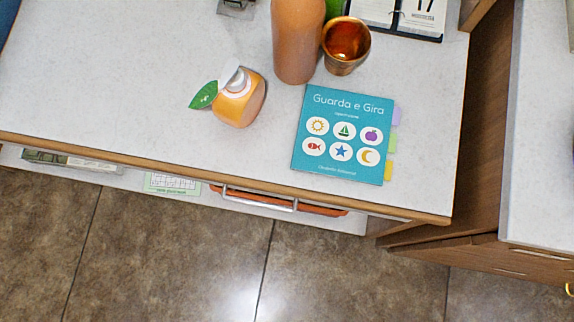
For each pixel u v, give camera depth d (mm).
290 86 770
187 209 1492
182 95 762
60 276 1430
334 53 781
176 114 753
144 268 1442
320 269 1451
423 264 1461
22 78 765
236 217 1488
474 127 788
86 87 763
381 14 781
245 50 786
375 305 1426
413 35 790
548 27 673
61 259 1443
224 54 783
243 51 785
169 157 734
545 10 680
